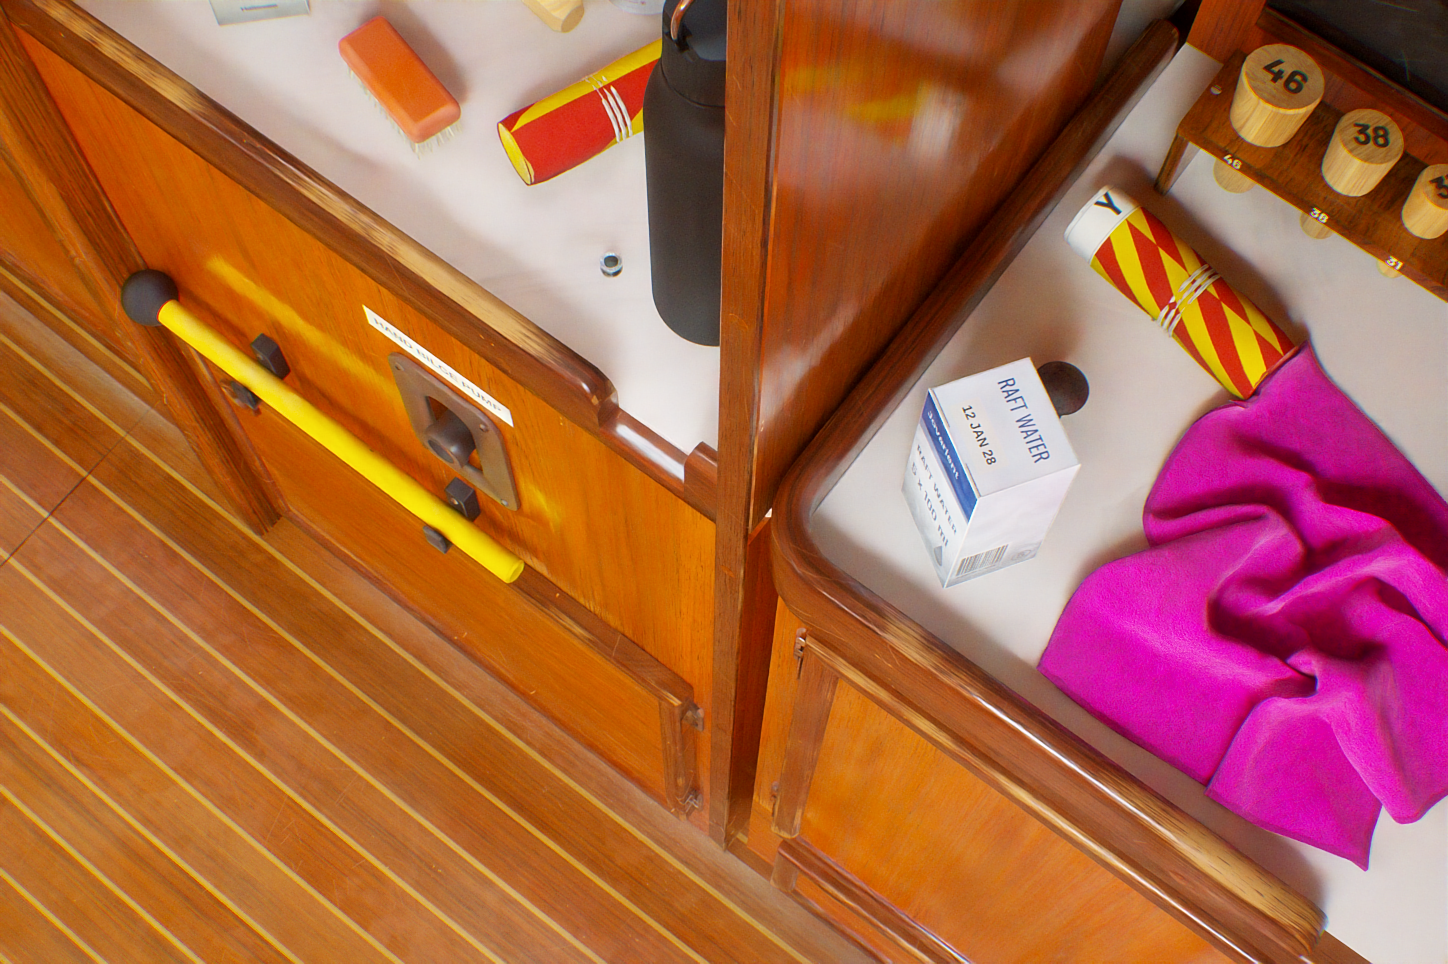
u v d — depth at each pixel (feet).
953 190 2.831
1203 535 2.923
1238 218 3.287
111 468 6.241
